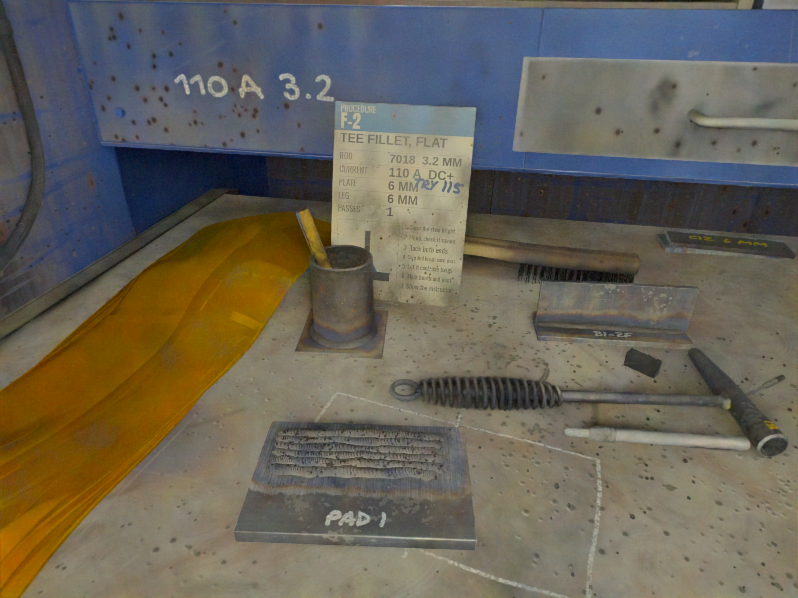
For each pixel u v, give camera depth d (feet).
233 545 1.101
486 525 1.150
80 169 2.061
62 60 1.928
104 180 2.191
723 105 1.642
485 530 1.139
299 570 1.055
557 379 1.597
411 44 1.736
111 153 2.215
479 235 2.571
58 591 1.014
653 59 1.629
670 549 1.106
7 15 1.704
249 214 2.785
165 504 1.189
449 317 1.902
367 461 1.249
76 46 1.951
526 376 1.608
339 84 1.837
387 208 1.913
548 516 1.172
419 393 1.532
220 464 1.291
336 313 1.651
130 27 1.882
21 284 1.853
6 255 1.673
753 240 2.449
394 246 1.941
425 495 1.176
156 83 1.959
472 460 1.311
